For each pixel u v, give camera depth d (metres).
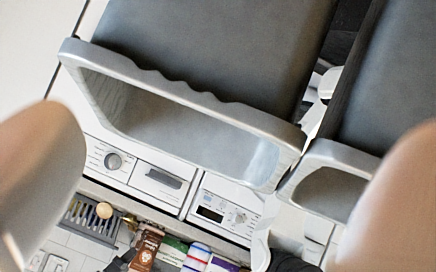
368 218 0.118
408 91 1.001
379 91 1.004
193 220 3.345
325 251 3.646
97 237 3.482
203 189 3.357
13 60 3.001
